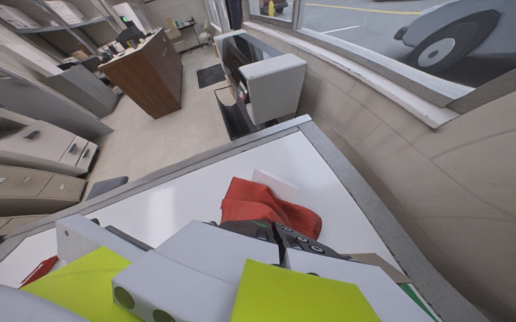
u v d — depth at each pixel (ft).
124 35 4.608
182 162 0.931
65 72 5.851
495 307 0.966
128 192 0.872
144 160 5.115
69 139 4.657
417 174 1.146
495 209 0.768
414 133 1.060
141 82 4.892
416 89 0.995
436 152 0.943
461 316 0.384
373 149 1.565
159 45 6.122
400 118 1.133
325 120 2.267
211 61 10.078
